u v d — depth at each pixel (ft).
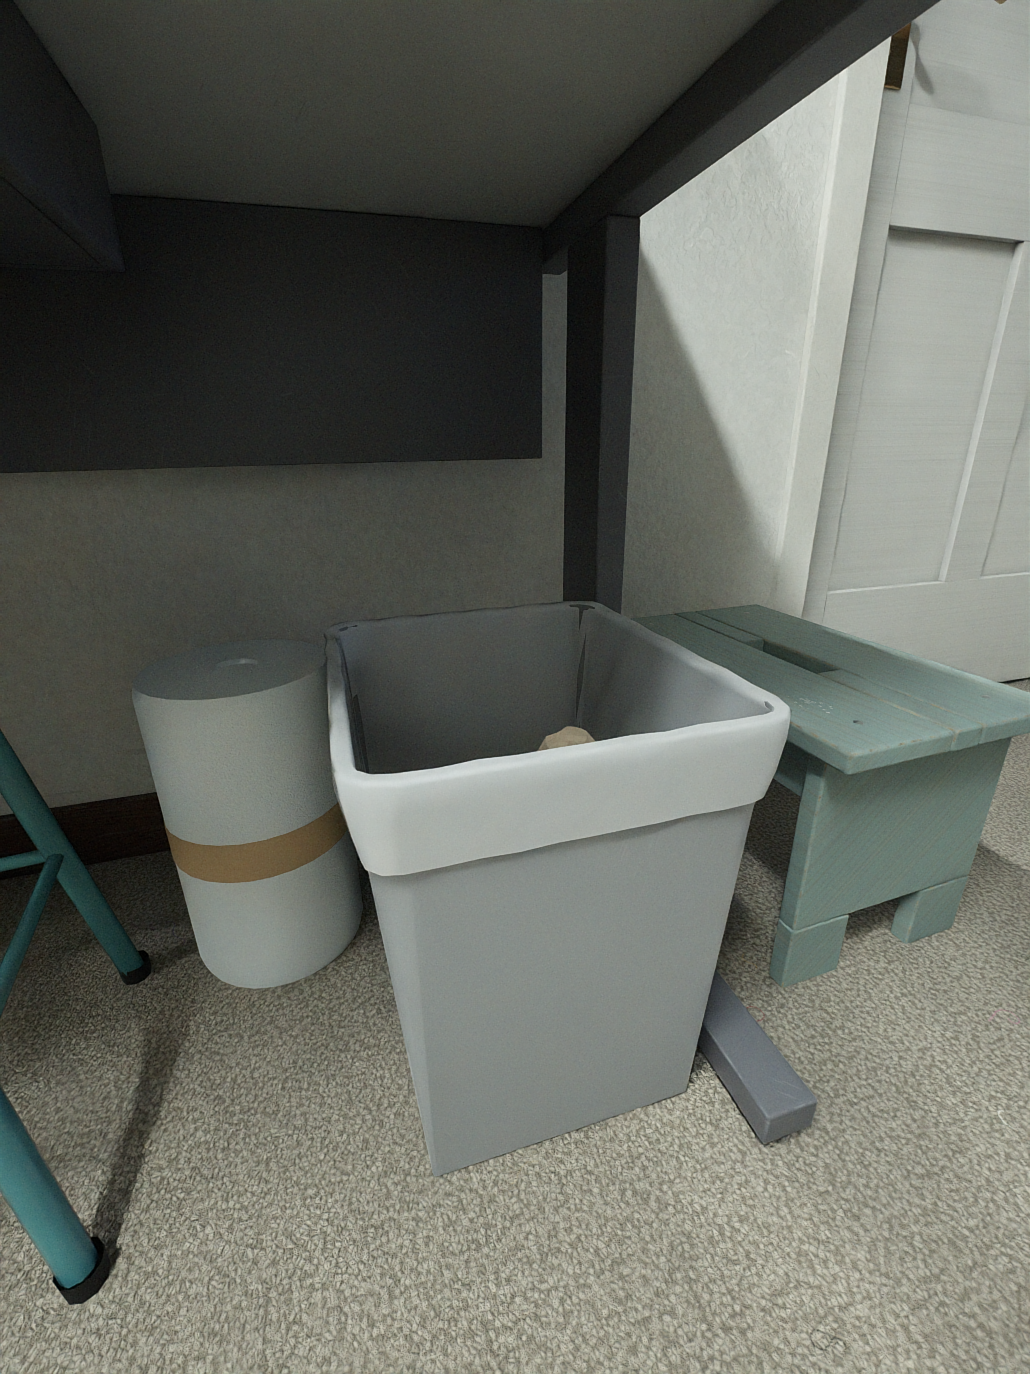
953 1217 1.298
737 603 3.042
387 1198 1.358
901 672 1.958
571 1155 1.435
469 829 0.981
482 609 1.877
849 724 1.602
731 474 2.788
